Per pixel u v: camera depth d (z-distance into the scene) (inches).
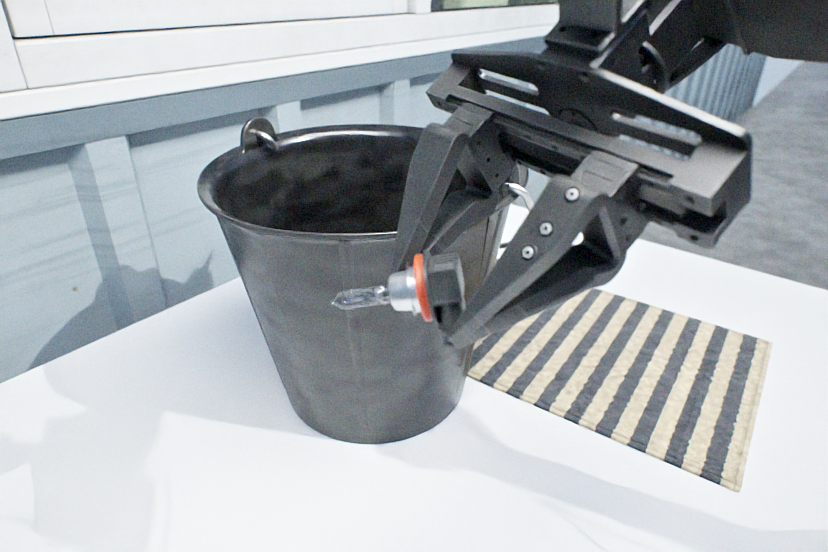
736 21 9.33
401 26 42.97
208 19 31.18
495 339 28.87
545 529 19.20
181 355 27.50
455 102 10.56
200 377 26.04
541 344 28.55
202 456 21.82
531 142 10.35
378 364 19.60
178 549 18.31
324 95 40.25
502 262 8.24
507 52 9.51
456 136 9.40
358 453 22.09
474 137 9.73
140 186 31.27
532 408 24.55
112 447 22.15
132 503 19.85
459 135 9.44
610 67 8.56
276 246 16.95
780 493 20.71
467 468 21.51
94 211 29.06
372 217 27.30
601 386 25.70
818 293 34.02
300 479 20.91
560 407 24.40
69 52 25.52
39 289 28.60
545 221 7.90
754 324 30.84
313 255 16.71
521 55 9.18
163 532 18.85
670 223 8.40
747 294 33.76
